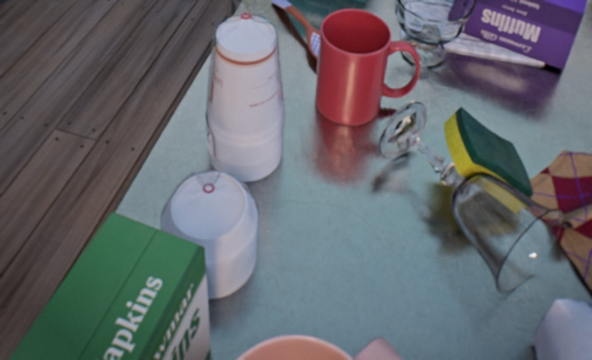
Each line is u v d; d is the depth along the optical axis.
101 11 2.287
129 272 0.397
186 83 2.004
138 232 0.421
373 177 0.638
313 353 0.432
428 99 0.738
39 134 1.794
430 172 0.648
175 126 0.679
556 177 0.651
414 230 0.590
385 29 0.689
